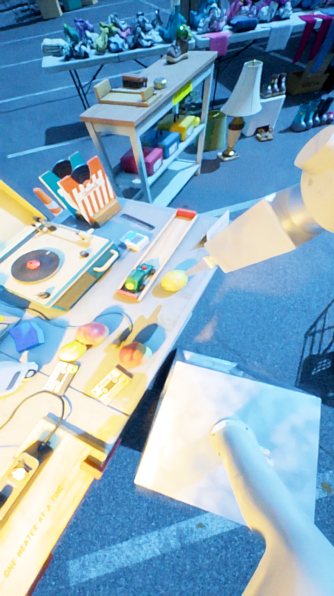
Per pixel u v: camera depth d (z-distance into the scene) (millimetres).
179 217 582
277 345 1079
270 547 184
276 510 209
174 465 400
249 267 1313
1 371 320
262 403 435
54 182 475
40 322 474
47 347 445
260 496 232
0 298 514
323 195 93
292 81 2236
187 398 451
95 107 844
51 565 779
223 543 768
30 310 485
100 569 764
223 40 1693
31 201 1814
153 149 1096
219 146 1922
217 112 1786
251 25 1644
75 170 441
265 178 1695
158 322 450
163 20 4196
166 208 615
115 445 395
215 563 747
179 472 394
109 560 772
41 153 2177
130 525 811
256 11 1770
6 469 339
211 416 432
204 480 386
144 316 460
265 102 1736
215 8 1623
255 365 1043
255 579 176
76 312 478
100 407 382
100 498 856
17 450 350
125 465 900
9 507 290
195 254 527
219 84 2591
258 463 290
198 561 753
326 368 1010
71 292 436
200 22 1692
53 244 463
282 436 407
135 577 747
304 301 1178
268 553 183
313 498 363
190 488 382
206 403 444
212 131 1781
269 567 173
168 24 1632
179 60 997
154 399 1010
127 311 469
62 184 435
